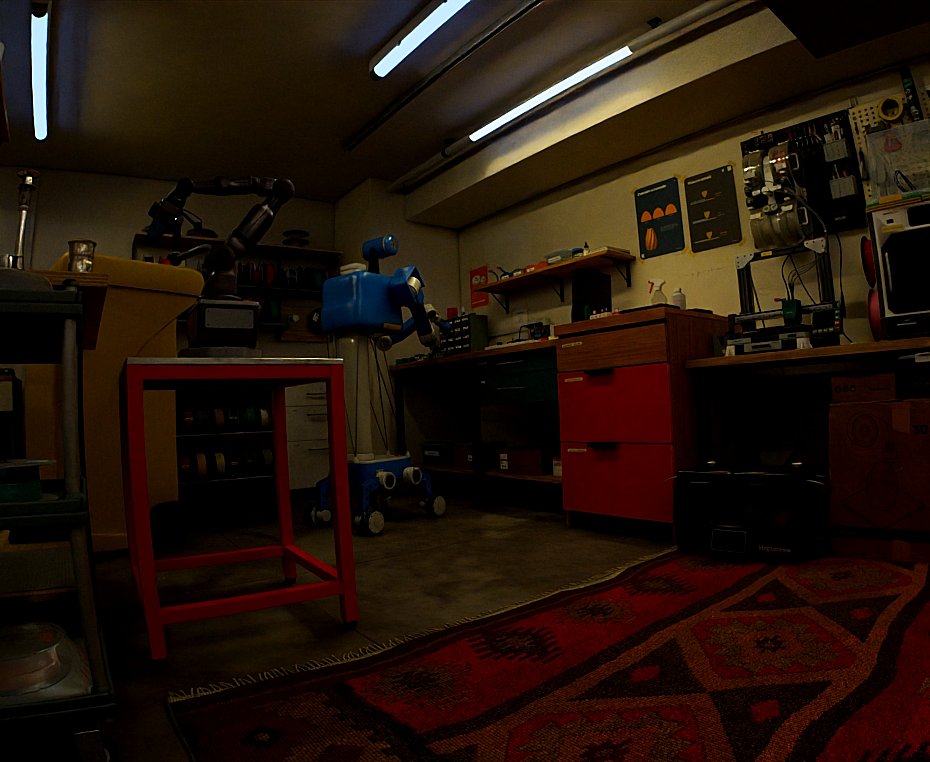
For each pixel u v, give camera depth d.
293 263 4.259
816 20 0.147
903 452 1.593
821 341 1.929
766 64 2.122
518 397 3.023
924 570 1.456
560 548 2.261
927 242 1.852
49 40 1.888
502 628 1.420
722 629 1.291
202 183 1.512
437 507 3.037
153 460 2.316
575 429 2.581
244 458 3.656
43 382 2.098
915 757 0.648
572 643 1.302
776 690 0.952
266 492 4.007
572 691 1.057
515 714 0.981
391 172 3.973
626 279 3.196
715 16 2.178
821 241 2.076
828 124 2.252
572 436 2.595
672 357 2.226
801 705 0.880
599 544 2.284
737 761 0.752
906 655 0.978
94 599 1.021
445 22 2.285
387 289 2.921
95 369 2.115
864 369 2.216
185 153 3.285
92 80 2.293
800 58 2.047
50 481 0.942
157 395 2.354
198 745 0.832
